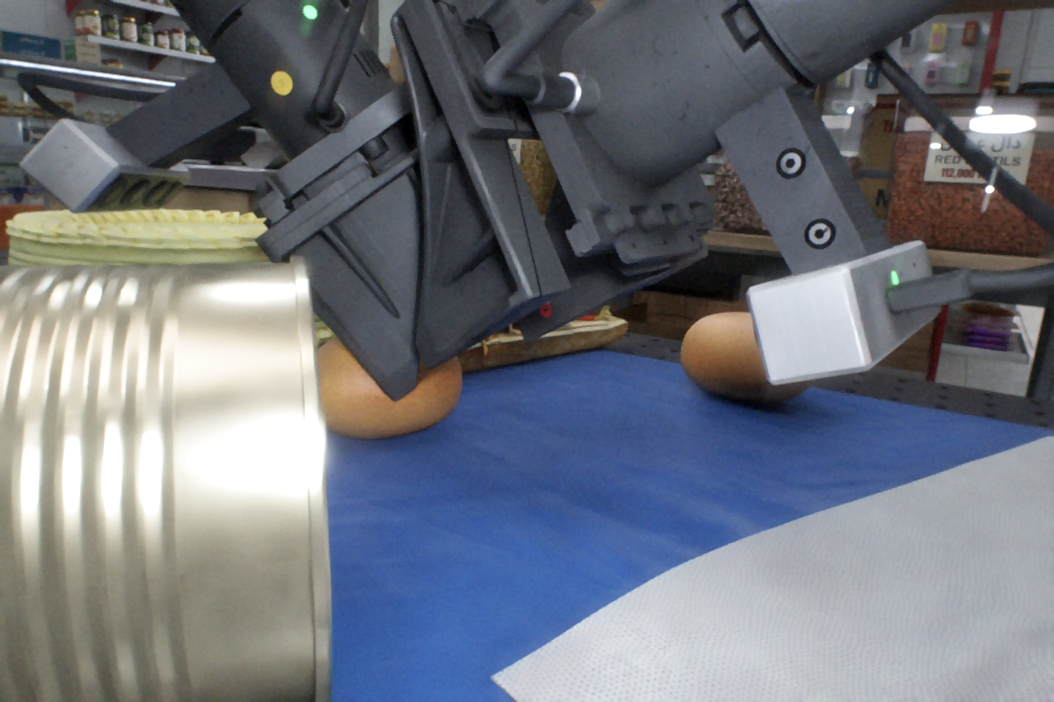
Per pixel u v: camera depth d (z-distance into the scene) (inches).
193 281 5.59
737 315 16.36
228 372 4.98
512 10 8.50
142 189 11.73
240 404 4.90
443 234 9.94
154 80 119.92
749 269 52.19
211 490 4.70
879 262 7.31
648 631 7.95
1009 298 44.44
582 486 11.72
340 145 11.04
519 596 8.58
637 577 9.11
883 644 7.93
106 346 4.88
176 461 4.67
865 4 6.92
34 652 4.44
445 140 9.00
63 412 4.57
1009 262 35.53
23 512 4.36
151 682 4.81
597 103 8.41
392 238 11.38
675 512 10.96
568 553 9.61
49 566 4.39
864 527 10.66
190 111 11.52
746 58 7.53
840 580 9.19
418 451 12.84
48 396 4.61
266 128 11.82
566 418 14.95
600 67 8.31
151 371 4.85
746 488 11.94
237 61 11.15
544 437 13.81
